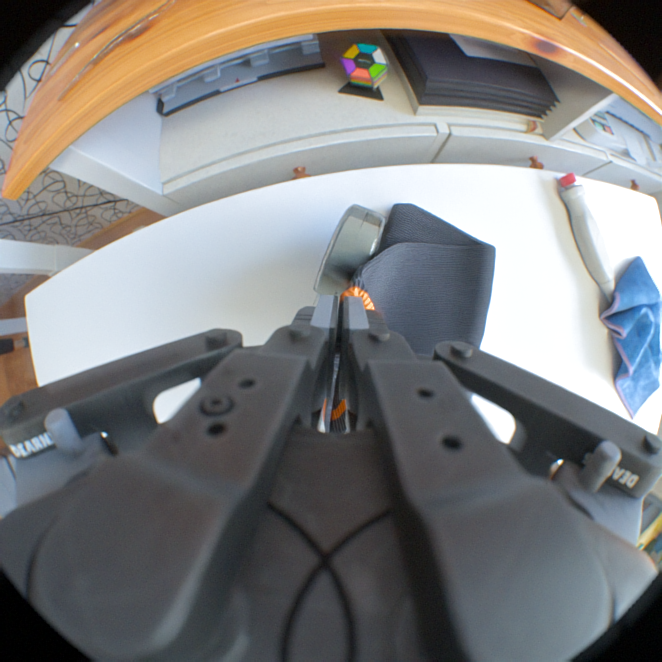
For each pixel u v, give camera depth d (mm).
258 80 290
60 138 106
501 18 74
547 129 266
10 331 898
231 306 228
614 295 190
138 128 250
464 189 209
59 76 86
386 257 158
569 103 190
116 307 233
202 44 94
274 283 225
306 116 300
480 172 206
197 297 228
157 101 281
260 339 230
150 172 289
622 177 324
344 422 145
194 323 231
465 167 206
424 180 210
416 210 205
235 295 227
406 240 206
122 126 215
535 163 333
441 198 211
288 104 298
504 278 216
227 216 220
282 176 377
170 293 229
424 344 211
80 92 91
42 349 247
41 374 251
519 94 217
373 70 229
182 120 304
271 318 228
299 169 358
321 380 64
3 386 1188
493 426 231
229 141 308
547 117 251
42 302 239
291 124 302
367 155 352
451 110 279
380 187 212
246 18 85
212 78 274
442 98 253
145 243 225
